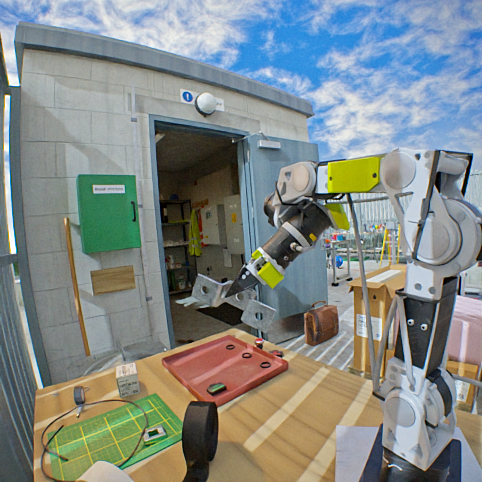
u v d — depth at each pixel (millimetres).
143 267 1793
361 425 423
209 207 4121
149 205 1829
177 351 803
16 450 417
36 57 1314
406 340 251
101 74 1573
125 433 440
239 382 604
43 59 1341
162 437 424
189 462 355
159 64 1765
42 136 1388
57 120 1433
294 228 408
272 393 556
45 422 459
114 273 1667
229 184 3828
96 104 1571
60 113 1440
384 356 1550
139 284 1794
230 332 933
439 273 230
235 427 457
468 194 5497
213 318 3492
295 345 2496
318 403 504
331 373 609
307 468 349
